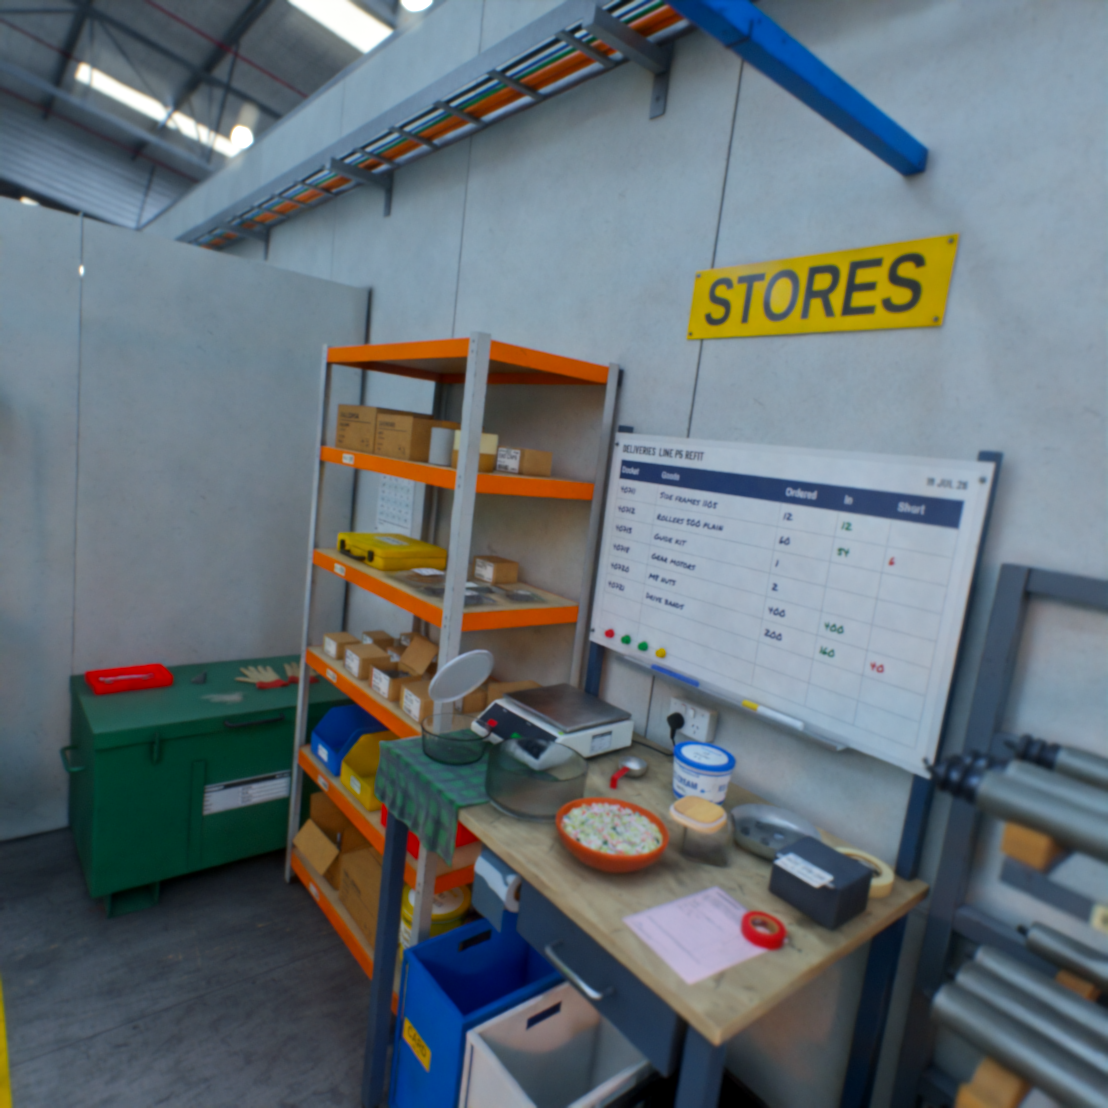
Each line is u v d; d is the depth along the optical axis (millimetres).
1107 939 1132
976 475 1222
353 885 2222
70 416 2488
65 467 2505
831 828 1482
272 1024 1957
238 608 2965
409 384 2836
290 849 2531
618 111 1950
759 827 1432
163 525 2732
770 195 1590
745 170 1640
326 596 3197
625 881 1208
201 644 2899
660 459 1762
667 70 1808
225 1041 1889
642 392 1883
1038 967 1156
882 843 1401
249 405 2846
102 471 2576
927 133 1336
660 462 1762
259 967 2152
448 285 2613
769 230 1592
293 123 3775
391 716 1959
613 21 1681
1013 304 1229
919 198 1347
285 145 3866
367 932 2139
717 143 1699
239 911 2381
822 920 1152
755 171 1619
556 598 2057
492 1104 1439
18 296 2343
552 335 2164
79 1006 1945
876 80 1410
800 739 1535
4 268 2308
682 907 1156
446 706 1766
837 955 1106
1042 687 1197
